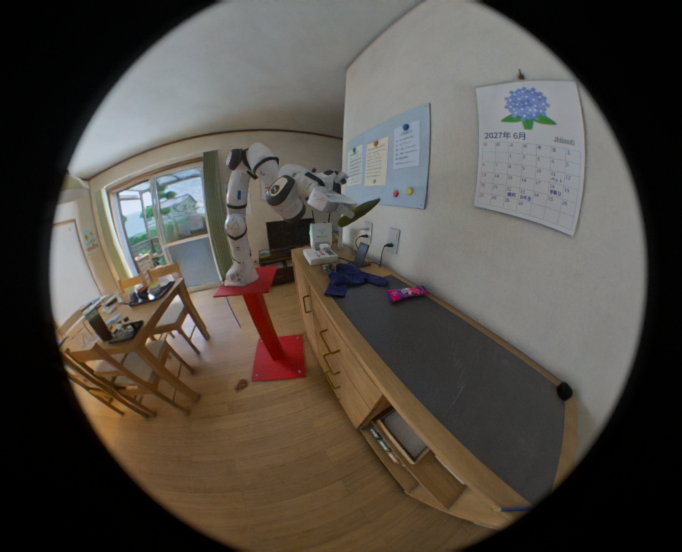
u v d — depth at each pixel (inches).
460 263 17.74
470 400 7.32
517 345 10.48
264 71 17.38
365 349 13.53
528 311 9.57
